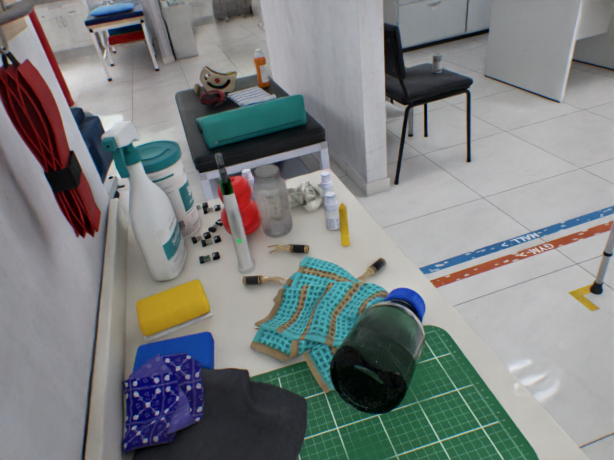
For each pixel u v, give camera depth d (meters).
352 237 0.814
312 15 2.535
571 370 1.440
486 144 2.793
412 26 4.603
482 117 3.134
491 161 2.611
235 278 0.763
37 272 0.489
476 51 4.441
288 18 3.003
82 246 0.674
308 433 0.512
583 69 3.626
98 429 0.486
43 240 0.532
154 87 4.984
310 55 2.771
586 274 1.774
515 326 1.612
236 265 0.792
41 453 0.391
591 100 3.115
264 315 0.681
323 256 0.780
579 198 2.196
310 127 2.193
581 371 1.432
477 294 1.764
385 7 4.669
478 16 4.765
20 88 0.439
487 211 2.210
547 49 3.124
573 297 1.687
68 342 0.518
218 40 6.692
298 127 2.214
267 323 0.641
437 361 0.568
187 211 0.865
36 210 0.537
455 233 2.101
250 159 2.149
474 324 1.644
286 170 2.598
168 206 0.765
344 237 0.785
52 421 0.427
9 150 0.511
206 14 7.828
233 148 2.112
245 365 0.607
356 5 1.960
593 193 2.214
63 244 0.595
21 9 0.423
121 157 0.654
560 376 1.428
